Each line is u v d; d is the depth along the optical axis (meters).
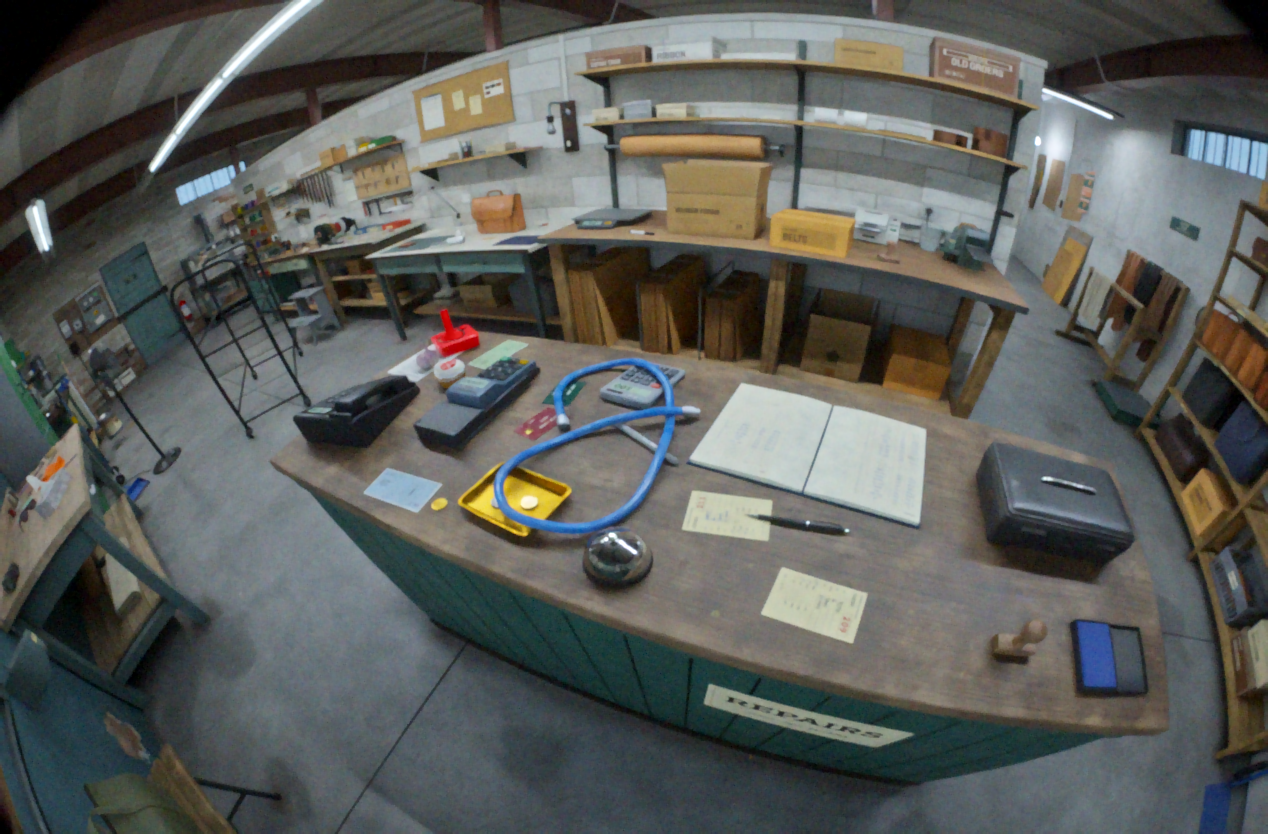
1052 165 3.674
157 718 0.896
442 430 0.711
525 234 2.389
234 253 4.474
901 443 0.684
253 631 1.312
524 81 1.929
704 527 0.588
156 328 3.981
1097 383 2.413
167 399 3.000
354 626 1.381
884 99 1.465
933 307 2.206
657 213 2.302
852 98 1.527
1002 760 0.555
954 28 1.864
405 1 1.426
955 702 0.384
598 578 0.521
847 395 0.807
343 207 3.126
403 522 0.607
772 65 1.415
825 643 0.458
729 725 0.867
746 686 0.593
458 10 1.905
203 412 2.663
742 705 0.683
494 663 1.309
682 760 1.075
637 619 0.493
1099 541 0.451
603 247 2.737
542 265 2.318
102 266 2.615
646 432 0.740
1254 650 0.648
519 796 0.983
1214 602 1.006
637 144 1.964
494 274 3.032
